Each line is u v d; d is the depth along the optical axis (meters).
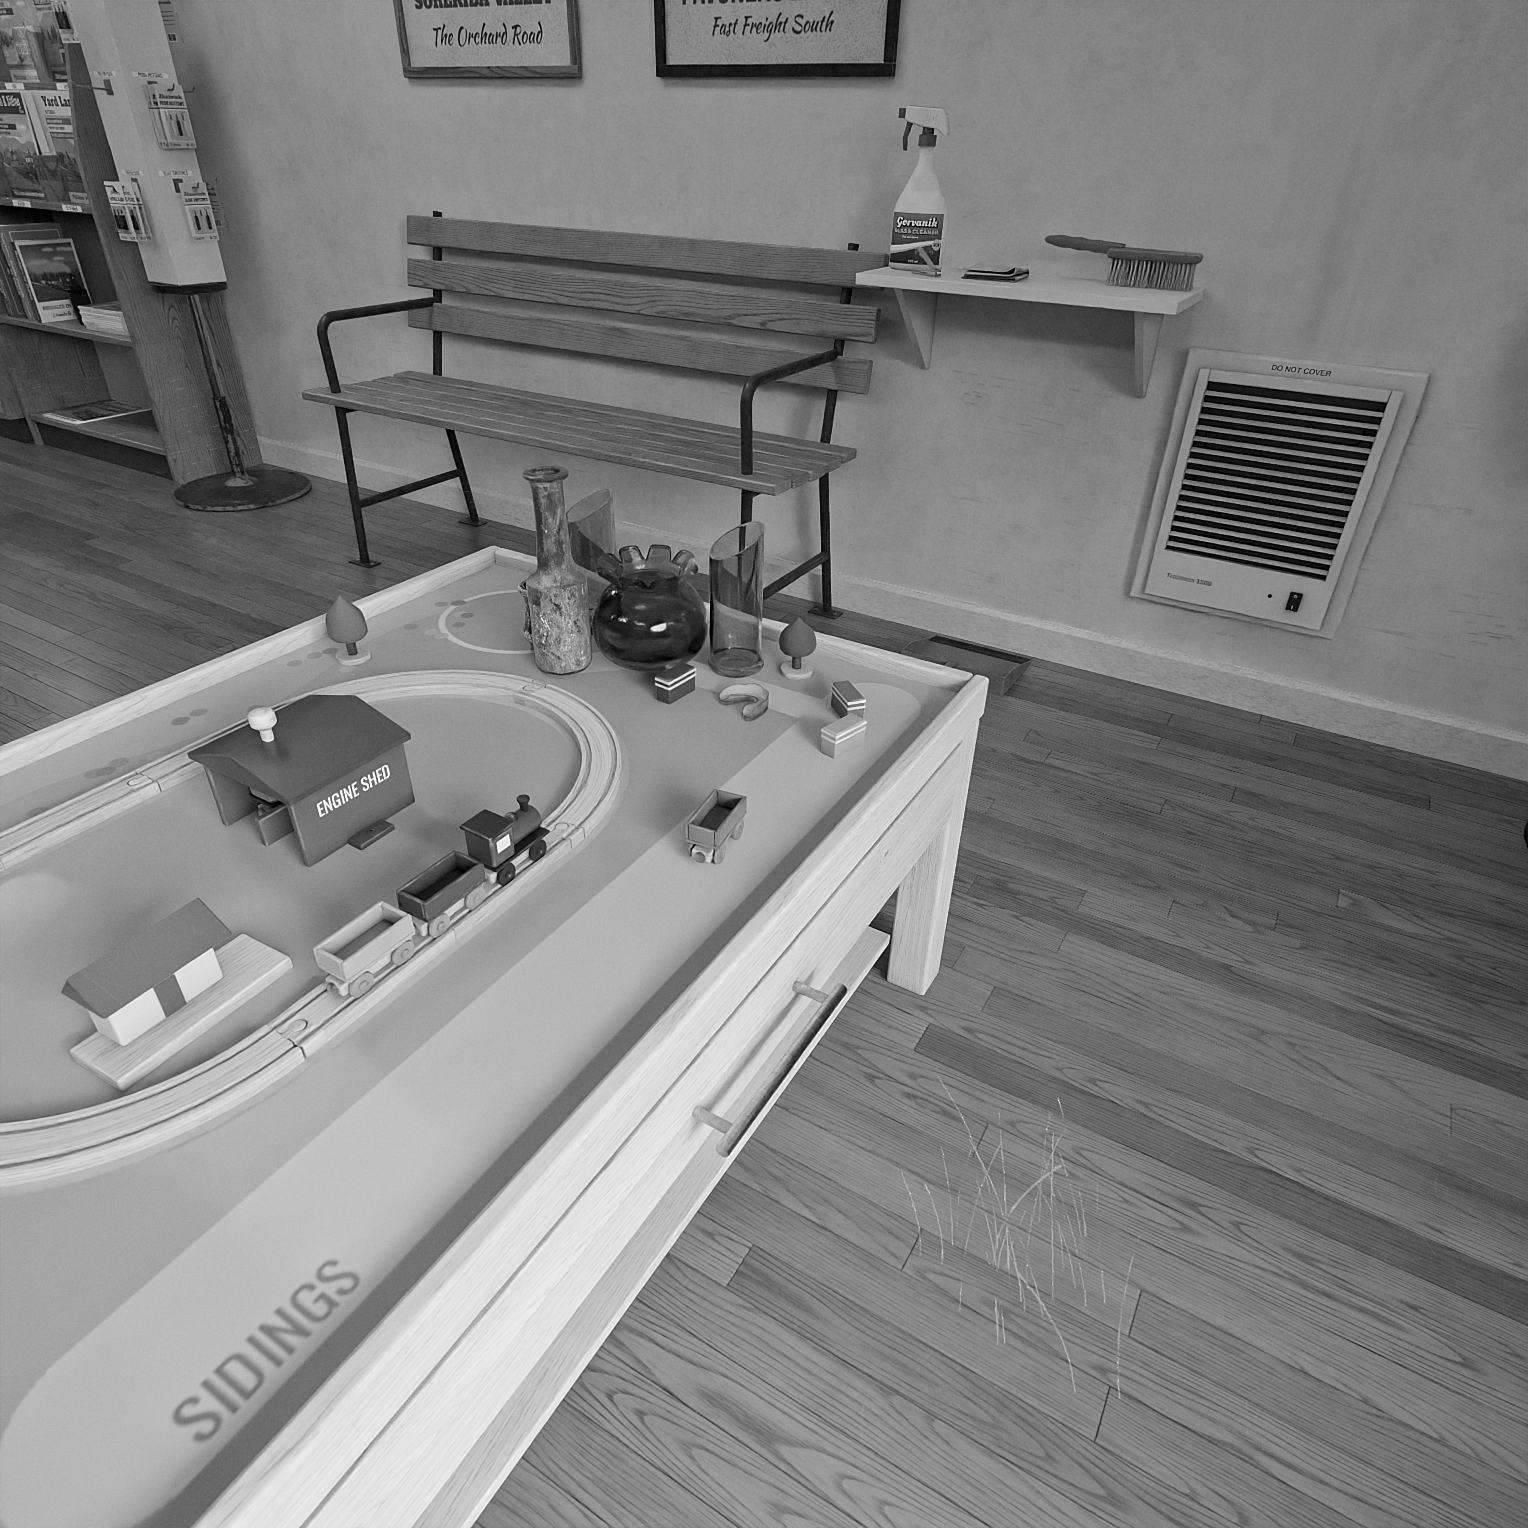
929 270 1.928
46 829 0.897
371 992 0.738
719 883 0.872
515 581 1.443
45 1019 0.724
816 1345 0.986
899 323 2.132
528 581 1.149
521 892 0.856
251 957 0.766
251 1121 0.654
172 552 2.750
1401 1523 0.870
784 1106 1.228
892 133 1.966
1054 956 1.465
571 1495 0.874
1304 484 1.851
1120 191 1.814
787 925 0.829
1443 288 1.643
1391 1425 0.936
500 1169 0.628
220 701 1.125
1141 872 1.639
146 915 0.820
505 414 2.352
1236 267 1.776
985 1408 0.941
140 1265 0.570
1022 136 1.854
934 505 2.282
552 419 2.338
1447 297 1.646
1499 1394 0.962
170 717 1.093
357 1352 0.512
